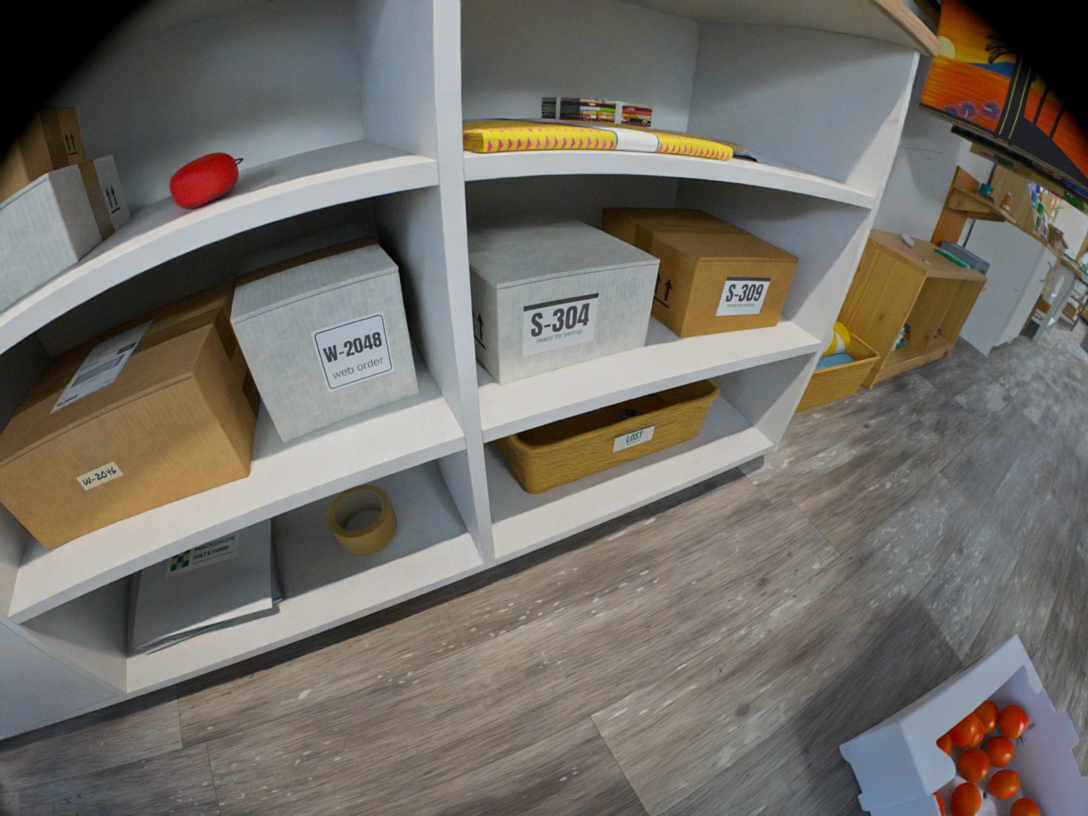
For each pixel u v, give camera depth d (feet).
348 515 2.240
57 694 1.195
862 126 1.330
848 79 1.229
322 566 2.067
